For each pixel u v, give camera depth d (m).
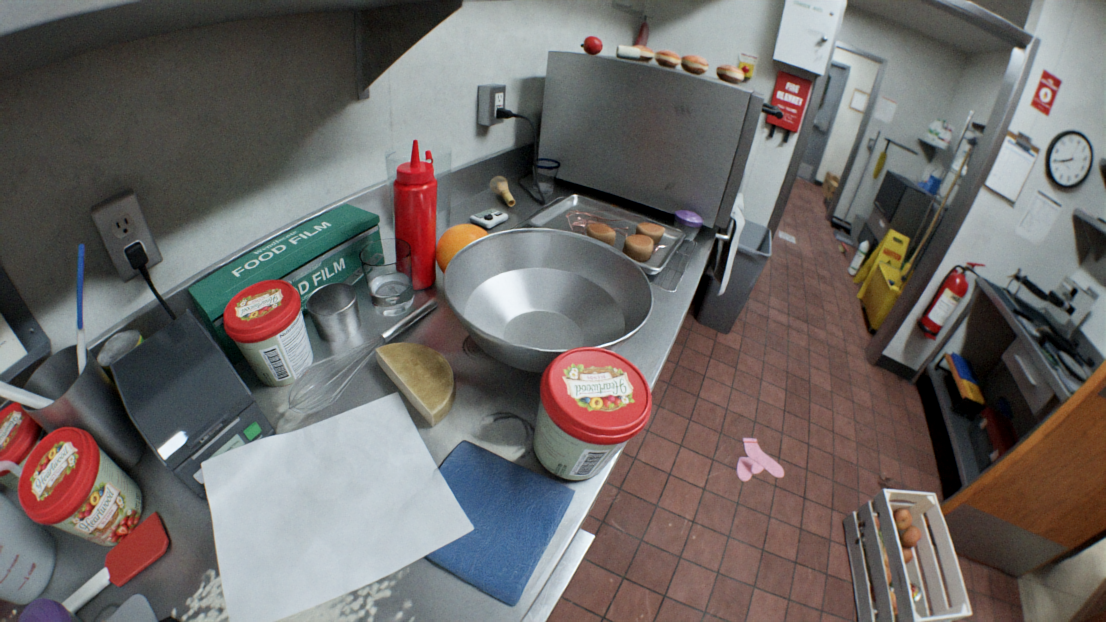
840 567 1.031
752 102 0.777
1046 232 0.989
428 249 0.620
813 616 0.904
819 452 1.459
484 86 0.920
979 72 1.902
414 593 0.300
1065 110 0.696
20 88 0.164
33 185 0.220
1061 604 0.590
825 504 1.251
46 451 0.200
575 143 1.080
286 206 0.612
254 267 0.502
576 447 0.361
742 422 1.593
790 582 1.015
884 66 2.695
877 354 1.911
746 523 1.213
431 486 0.388
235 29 0.379
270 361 0.431
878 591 0.832
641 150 0.994
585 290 0.637
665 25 1.665
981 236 1.253
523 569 0.327
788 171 1.748
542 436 0.395
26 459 0.200
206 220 0.478
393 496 0.377
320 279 0.589
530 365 0.461
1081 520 0.536
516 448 0.445
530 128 1.240
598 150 1.058
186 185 0.425
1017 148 0.941
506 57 0.966
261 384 0.464
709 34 1.583
